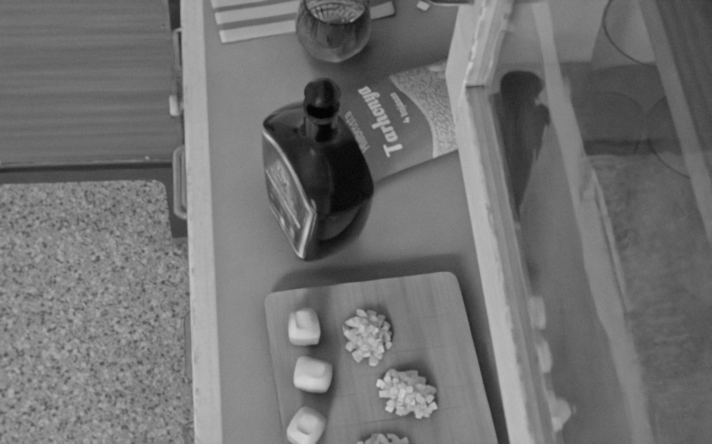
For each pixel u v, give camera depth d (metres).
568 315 0.746
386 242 1.171
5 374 1.992
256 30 1.298
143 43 1.663
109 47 1.664
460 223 1.188
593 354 0.733
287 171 1.059
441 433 1.051
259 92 1.256
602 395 0.718
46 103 1.763
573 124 0.825
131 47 1.668
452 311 1.115
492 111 0.782
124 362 2.018
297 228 1.101
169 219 2.075
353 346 1.082
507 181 0.753
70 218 2.158
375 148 1.200
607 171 0.806
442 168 1.222
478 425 1.057
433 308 1.116
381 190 1.202
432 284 1.129
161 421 1.968
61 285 2.086
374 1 1.328
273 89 1.260
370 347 1.080
